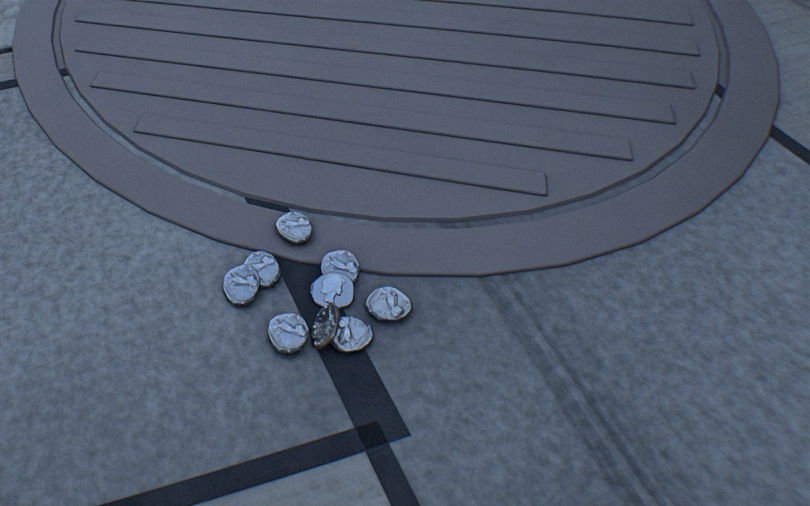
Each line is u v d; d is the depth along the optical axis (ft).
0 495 1.159
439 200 1.567
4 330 1.407
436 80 1.880
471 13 2.123
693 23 1.997
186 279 1.465
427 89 1.854
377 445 1.174
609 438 1.140
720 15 2.017
